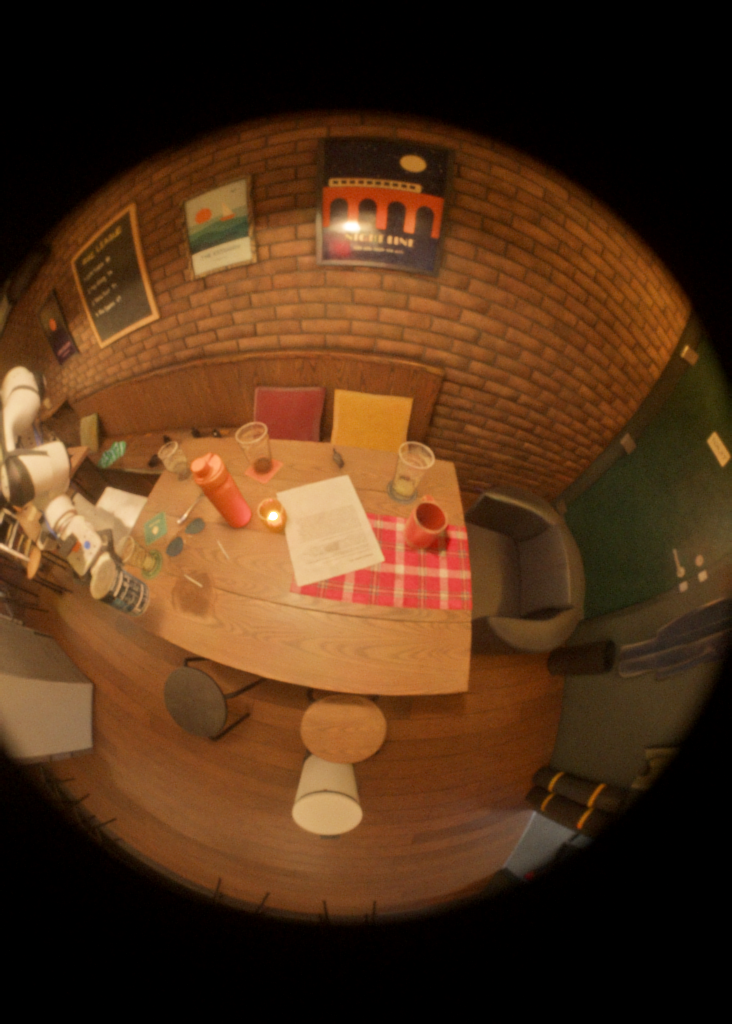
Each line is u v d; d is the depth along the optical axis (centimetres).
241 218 28.7
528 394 81.8
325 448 73.1
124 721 64.2
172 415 117.3
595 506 95.7
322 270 54.5
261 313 71.7
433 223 29.0
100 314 45.7
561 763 40.9
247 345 86.2
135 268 32.6
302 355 86.0
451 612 48.3
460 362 80.6
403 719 87.5
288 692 94.6
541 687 86.1
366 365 88.2
